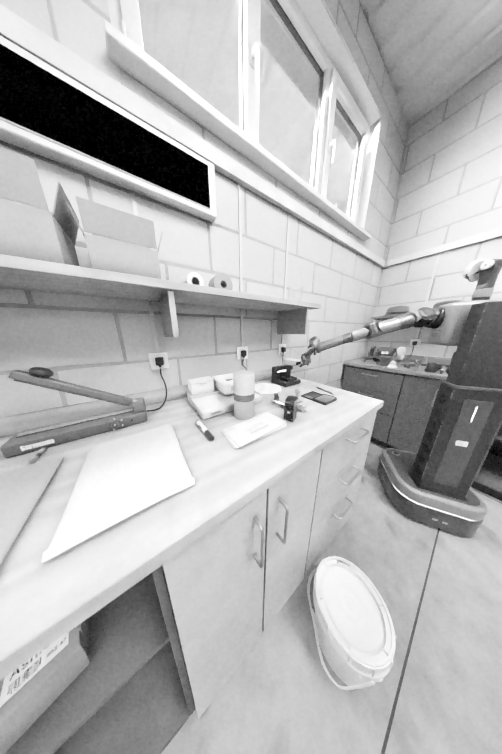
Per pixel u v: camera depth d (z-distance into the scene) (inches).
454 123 55.49
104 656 15.10
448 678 22.87
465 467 36.07
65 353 24.15
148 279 19.12
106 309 25.69
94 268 17.91
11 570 9.55
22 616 7.98
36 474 15.36
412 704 21.29
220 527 13.89
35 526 11.72
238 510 14.77
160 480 14.61
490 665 23.73
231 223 33.58
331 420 25.37
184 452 18.86
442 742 19.31
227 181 31.46
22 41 16.75
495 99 49.21
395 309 68.09
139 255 19.81
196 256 31.24
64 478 15.60
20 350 21.72
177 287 20.99
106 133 20.52
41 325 22.28
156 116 23.33
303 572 28.98
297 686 22.44
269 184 35.12
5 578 9.24
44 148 18.56
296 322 41.02
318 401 31.52
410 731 19.86
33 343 22.22
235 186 32.48
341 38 38.76
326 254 52.34
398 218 69.99
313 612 26.50
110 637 16.04
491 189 51.90
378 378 64.41
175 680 20.93
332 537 34.87
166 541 10.81
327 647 23.35
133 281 18.39
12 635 7.48
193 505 13.05
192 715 20.80
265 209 37.14
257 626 22.75
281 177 36.63
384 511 44.13
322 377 67.57
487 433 33.31
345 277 61.19
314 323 56.63
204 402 28.73
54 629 7.86
